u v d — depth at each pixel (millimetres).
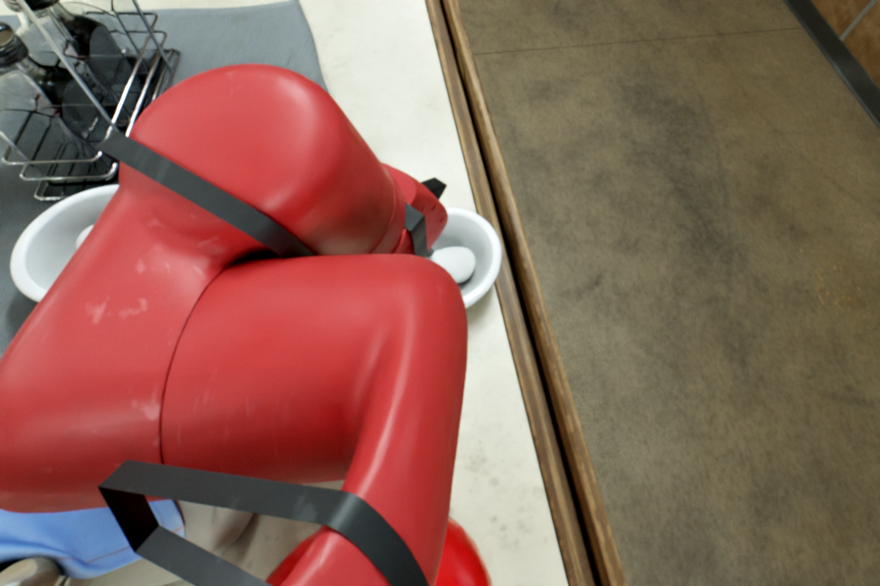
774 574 1078
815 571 1101
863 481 1238
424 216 330
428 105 647
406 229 323
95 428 153
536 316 501
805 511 1164
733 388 1282
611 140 1637
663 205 1546
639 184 1567
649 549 1044
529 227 1384
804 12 2327
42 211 465
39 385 153
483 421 465
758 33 2202
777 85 2031
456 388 181
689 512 1101
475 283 511
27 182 475
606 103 1724
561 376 473
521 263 529
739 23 2207
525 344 513
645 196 1547
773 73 2069
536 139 1559
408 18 723
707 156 1710
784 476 1195
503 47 1743
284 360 165
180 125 193
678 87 1867
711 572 1050
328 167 204
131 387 156
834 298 1521
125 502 150
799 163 1811
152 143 189
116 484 141
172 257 181
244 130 196
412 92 652
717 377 1287
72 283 168
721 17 2196
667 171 1626
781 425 1262
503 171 582
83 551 290
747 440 1219
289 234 196
